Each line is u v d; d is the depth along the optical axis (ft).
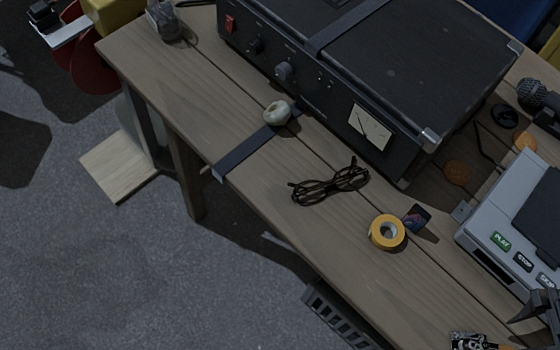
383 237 2.142
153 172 4.921
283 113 2.357
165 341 4.138
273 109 2.382
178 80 2.586
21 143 5.048
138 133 4.427
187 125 2.442
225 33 2.627
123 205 4.773
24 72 5.555
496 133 2.565
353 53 2.118
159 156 4.738
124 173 4.891
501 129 2.582
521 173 2.225
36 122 5.200
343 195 2.302
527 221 2.064
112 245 4.552
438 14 2.309
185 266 4.506
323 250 2.154
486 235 2.044
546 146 2.549
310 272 4.564
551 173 2.209
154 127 4.843
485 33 2.271
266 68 2.532
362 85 2.039
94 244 4.541
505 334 2.000
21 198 4.719
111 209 4.740
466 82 2.087
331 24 2.189
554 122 2.570
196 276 4.465
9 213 4.624
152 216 4.737
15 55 5.687
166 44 2.716
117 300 4.287
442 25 2.268
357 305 2.039
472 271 2.146
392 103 1.989
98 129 5.207
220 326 4.246
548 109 2.522
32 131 5.136
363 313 2.036
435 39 2.212
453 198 2.336
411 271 2.129
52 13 2.896
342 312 3.629
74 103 5.364
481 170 2.432
